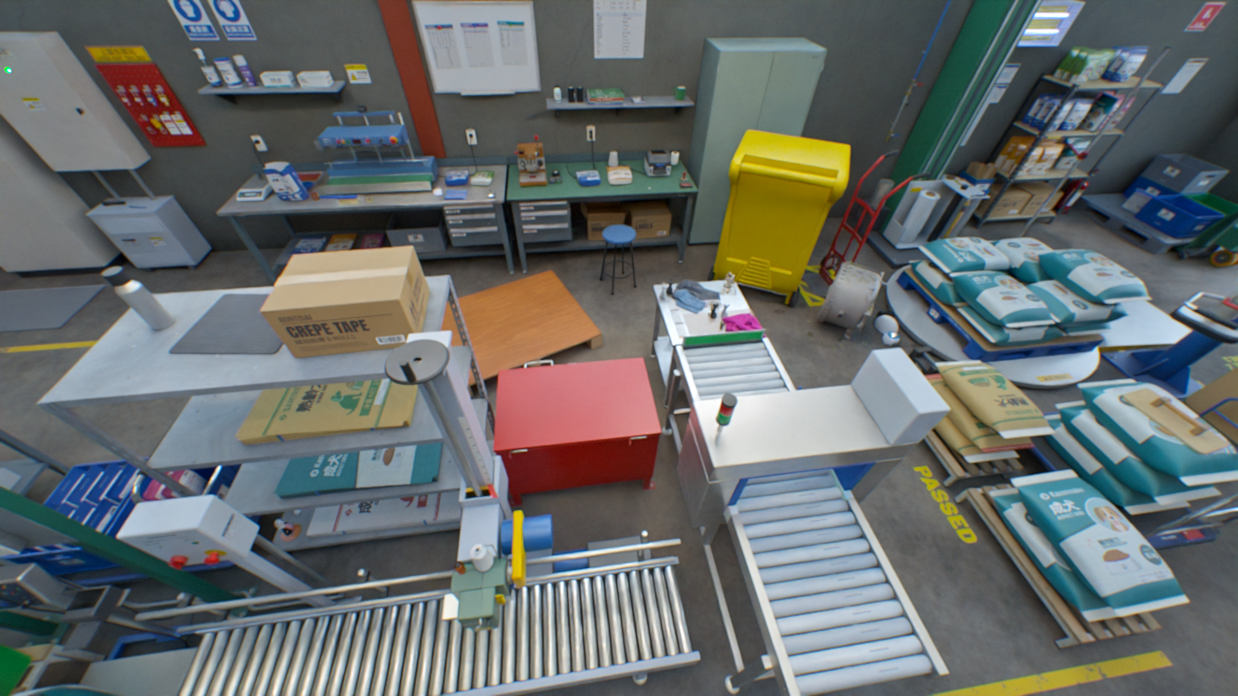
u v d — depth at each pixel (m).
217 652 1.874
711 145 3.918
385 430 1.827
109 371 1.465
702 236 4.604
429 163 3.817
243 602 1.662
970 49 3.685
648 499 2.706
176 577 1.912
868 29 3.830
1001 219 5.078
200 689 1.784
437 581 2.356
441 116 3.849
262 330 1.613
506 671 1.848
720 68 3.480
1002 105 4.502
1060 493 2.291
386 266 1.546
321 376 1.471
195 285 4.061
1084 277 3.264
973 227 5.136
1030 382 3.351
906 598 1.687
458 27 3.404
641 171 4.148
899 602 1.690
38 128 3.325
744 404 1.853
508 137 4.052
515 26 3.450
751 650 2.170
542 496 2.704
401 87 3.651
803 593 1.716
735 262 3.886
